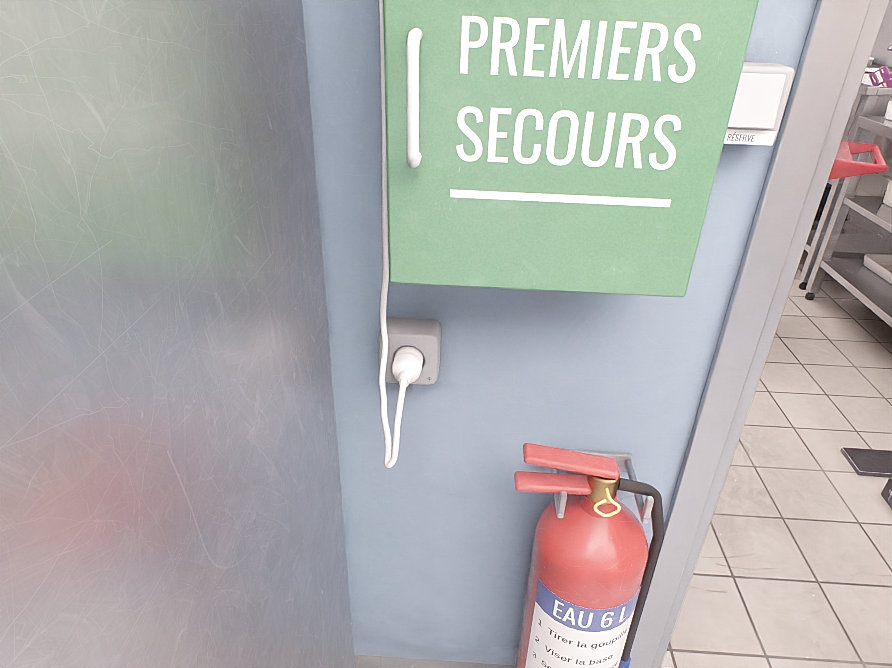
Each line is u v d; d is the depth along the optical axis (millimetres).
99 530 296
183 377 376
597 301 768
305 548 703
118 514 312
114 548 310
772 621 1365
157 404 346
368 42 633
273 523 576
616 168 552
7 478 234
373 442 901
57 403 261
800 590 1438
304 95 604
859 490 1734
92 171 276
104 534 301
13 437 236
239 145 445
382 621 1110
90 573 291
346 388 855
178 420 373
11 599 240
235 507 475
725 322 766
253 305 492
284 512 610
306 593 719
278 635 612
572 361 813
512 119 536
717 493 910
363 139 683
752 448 1879
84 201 272
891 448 1899
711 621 1361
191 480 395
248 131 461
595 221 578
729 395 813
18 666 246
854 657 1297
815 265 2733
